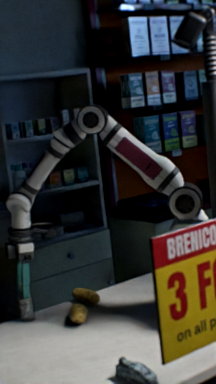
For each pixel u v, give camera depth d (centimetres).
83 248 334.9
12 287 326.0
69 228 336.7
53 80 352.9
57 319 167.0
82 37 363.9
